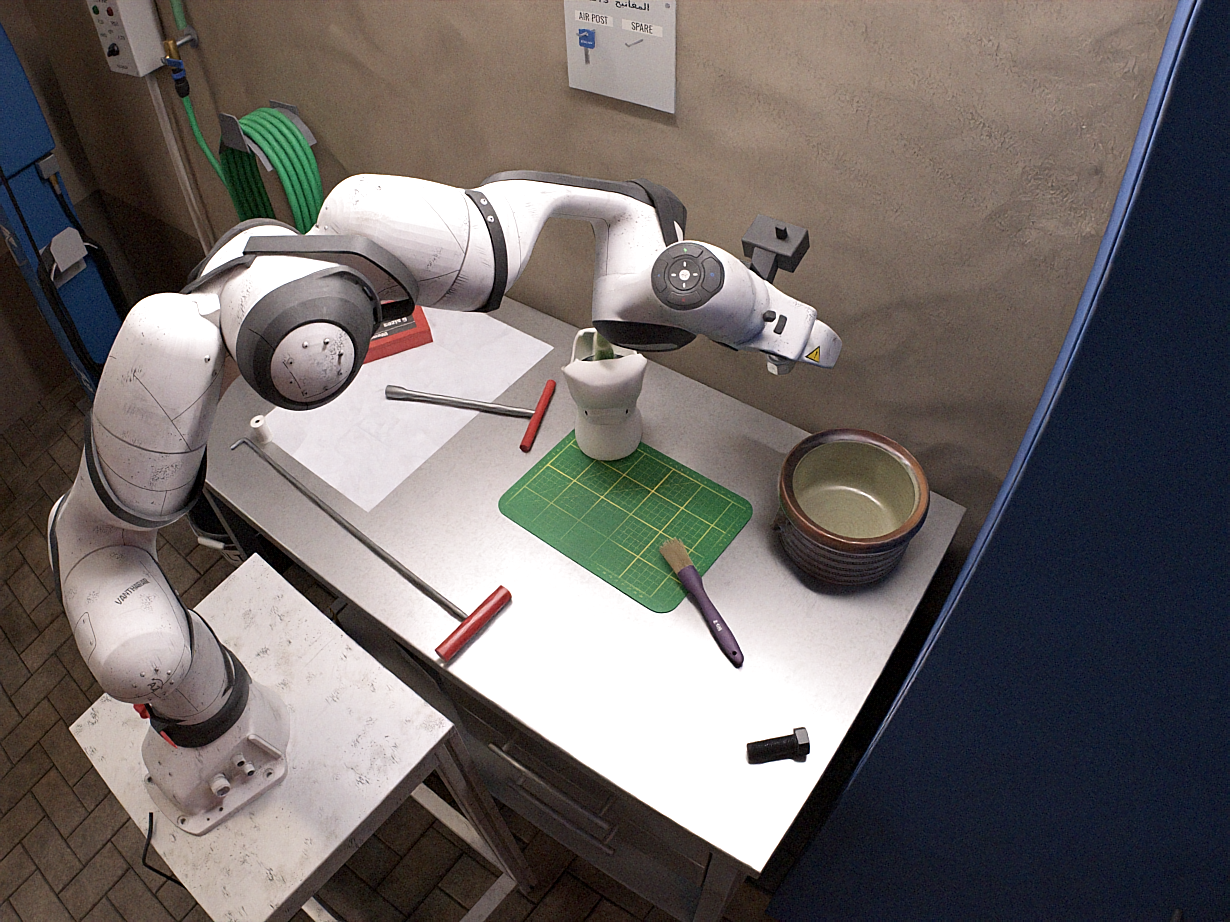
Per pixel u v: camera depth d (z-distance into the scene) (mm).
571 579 1087
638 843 1161
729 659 1005
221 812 869
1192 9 277
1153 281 354
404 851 1676
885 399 1131
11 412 2577
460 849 1688
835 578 1058
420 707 981
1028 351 938
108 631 615
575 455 1225
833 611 1044
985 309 941
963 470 1123
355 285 622
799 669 992
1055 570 516
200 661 771
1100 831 669
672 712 961
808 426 1259
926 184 883
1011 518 513
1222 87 275
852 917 1239
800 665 996
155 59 1629
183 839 849
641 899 1608
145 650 623
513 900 1607
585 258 1312
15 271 2377
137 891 1557
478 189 735
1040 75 714
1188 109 291
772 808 877
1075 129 728
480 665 1006
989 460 1083
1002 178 819
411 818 1728
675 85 993
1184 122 295
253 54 1468
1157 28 606
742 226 1086
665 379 1329
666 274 807
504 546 1124
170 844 843
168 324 581
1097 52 659
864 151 904
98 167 2422
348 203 632
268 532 1144
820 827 1098
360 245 625
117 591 639
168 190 2148
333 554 1118
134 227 2532
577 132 1143
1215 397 367
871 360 1102
